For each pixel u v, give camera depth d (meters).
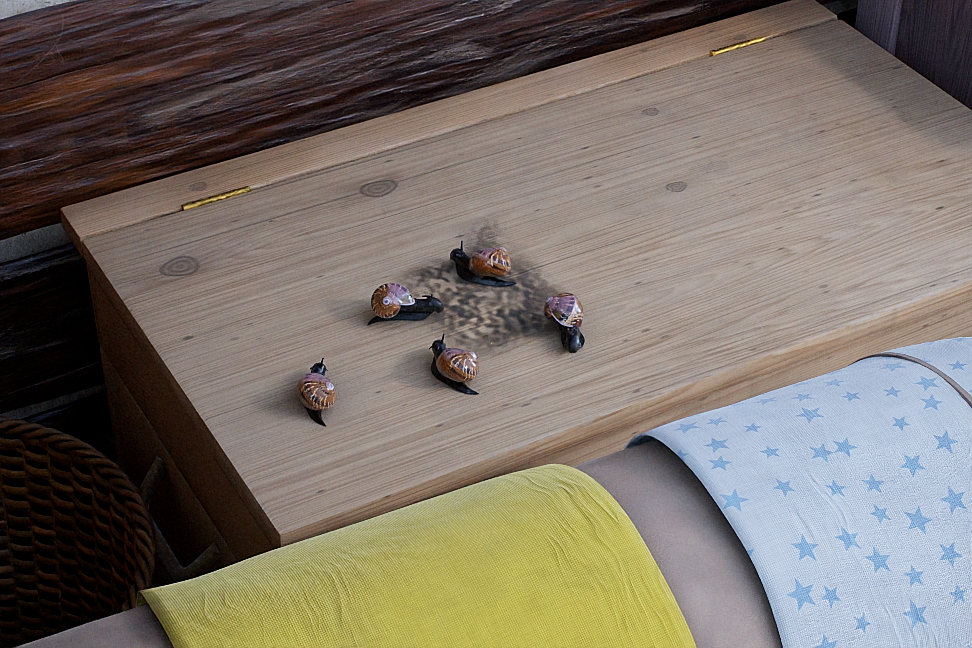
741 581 1.039
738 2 1.910
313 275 1.524
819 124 1.703
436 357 1.424
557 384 1.417
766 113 1.717
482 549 1.024
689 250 1.551
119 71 1.603
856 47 1.811
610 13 1.832
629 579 1.017
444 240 1.562
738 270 1.530
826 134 1.690
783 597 1.032
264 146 1.720
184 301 1.497
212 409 1.394
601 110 1.721
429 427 1.378
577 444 1.435
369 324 1.471
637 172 1.642
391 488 1.328
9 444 1.594
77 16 1.560
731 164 1.652
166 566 1.549
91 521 1.596
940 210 1.596
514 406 1.397
